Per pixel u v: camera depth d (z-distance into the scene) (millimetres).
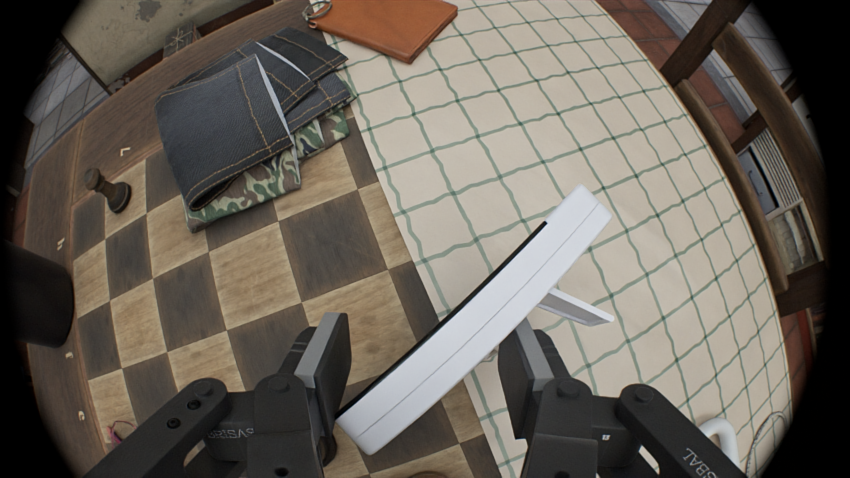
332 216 219
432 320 201
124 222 223
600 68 251
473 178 223
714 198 218
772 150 791
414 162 227
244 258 213
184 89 212
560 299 140
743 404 171
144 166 236
